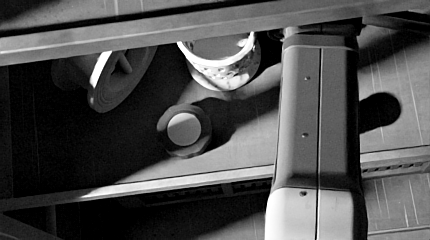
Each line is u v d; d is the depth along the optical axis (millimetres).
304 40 662
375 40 1010
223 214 1474
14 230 1028
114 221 1489
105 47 501
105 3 507
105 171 993
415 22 992
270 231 546
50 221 1249
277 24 495
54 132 1014
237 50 1015
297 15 485
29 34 495
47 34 493
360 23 710
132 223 1485
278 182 568
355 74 643
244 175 966
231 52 1015
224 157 985
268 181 1378
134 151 997
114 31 490
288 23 496
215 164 983
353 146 591
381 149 970
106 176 991
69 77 948
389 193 1458
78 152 1003
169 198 1453
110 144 1003
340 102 618
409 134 973
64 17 507
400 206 1450
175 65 1025
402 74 995
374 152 960
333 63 646
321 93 625
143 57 989
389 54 1003
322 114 610
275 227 544
